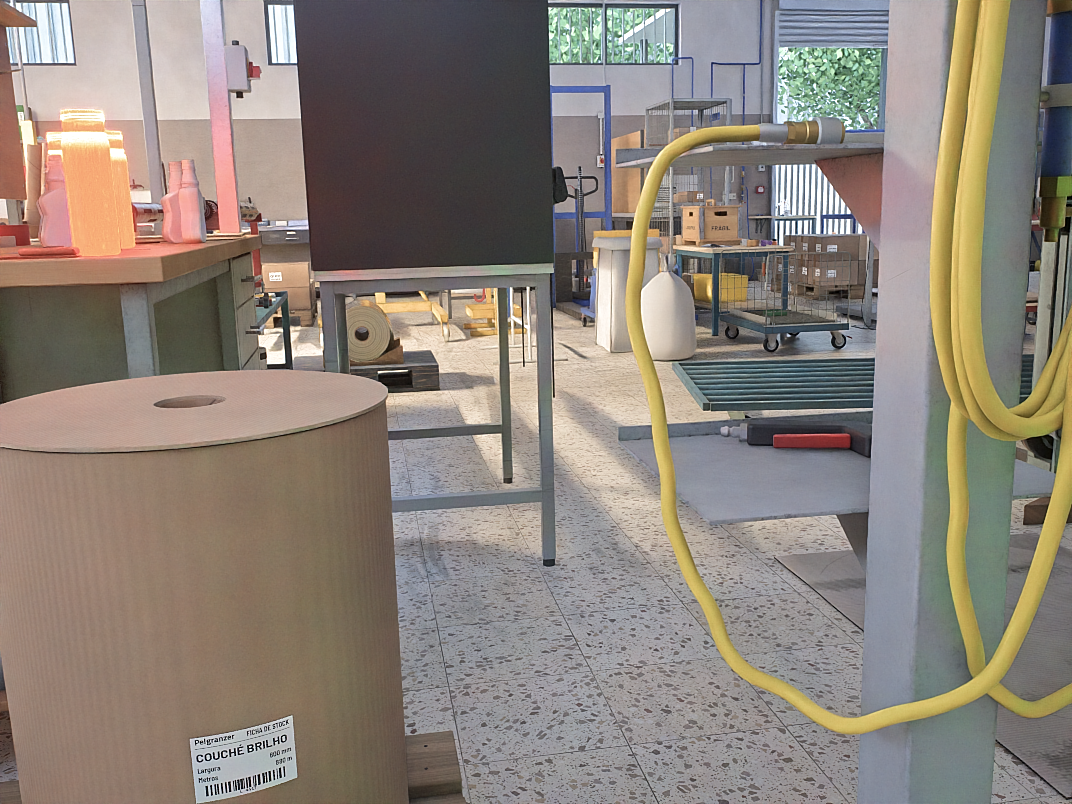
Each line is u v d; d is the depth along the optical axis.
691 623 2.307
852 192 0.908
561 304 9.119
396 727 1.170
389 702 1.144
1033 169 0.722
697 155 0.823
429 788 1.435
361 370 5.300
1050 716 1.840
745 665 0.834
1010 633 0.714
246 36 10.935
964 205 0.598
